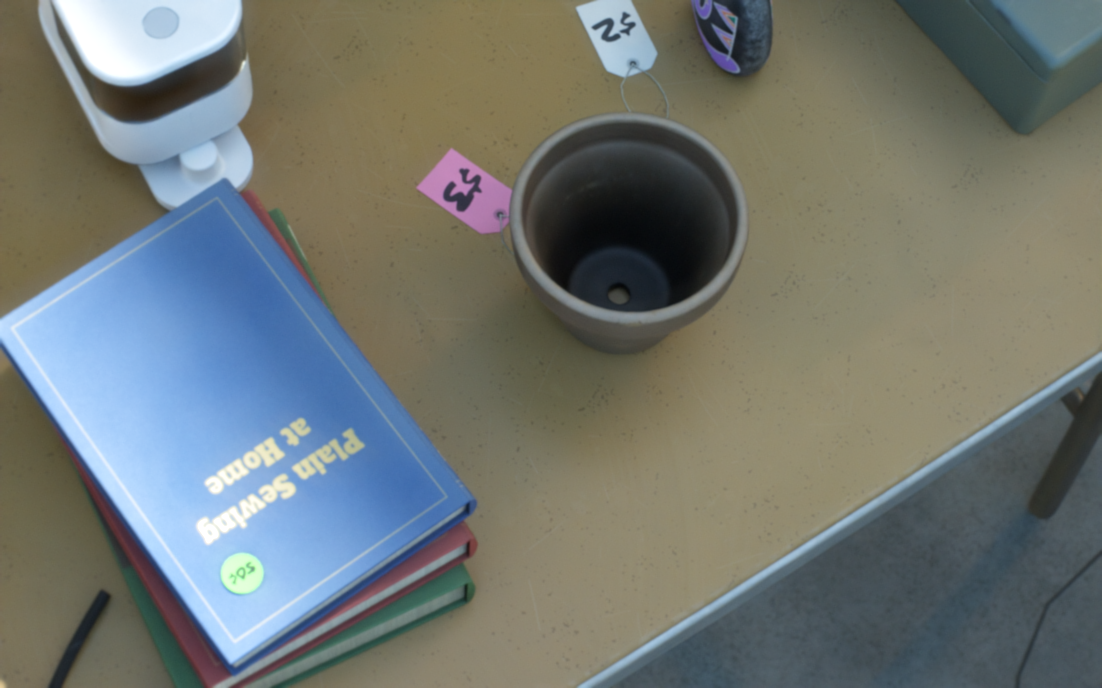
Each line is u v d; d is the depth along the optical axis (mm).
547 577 1155
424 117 1263
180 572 1054
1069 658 1929
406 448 1090
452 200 1242
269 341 1108
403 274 1221
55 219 1219
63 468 1159
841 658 1915
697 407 1201
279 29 1280
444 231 1234
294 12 1285
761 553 1170
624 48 1291
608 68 1284
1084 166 1282
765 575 1170
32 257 1208
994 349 1229
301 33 1280
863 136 1279
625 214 1214
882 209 1260
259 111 1256
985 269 1249
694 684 1896
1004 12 1226
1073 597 1953
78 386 1090
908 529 1969
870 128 1281
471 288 1221
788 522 1178
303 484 1078
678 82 1284
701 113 1277
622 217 1216
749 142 1272
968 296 1241
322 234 1228
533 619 1145
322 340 1110
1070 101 1291
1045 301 1244
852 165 1270
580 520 1170
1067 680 1920
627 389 1203
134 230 1220
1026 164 1279
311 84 1266
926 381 1218
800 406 1206
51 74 1257
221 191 1141
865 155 1274
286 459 1083
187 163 1211
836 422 1204
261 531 1066
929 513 1977
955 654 1924
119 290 1113
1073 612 1947
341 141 1252
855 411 1207
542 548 1162
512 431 1188
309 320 1114
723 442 1194
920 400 1213
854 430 1203
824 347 1222
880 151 1276
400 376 1196
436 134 1259
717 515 1177
